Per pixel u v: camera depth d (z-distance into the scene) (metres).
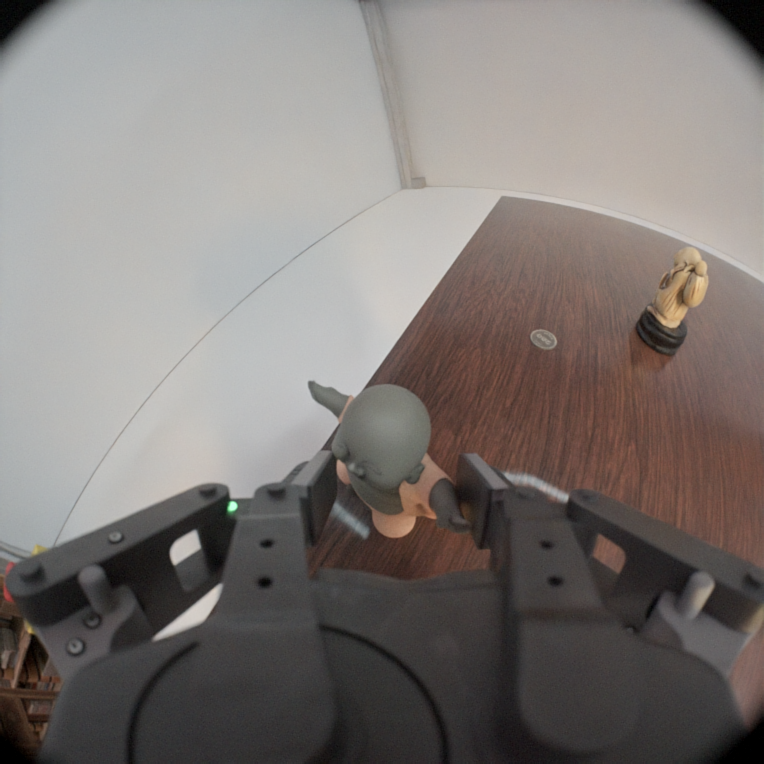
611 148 0.275
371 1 0.192
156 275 0.240
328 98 0.309
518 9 0.134
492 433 0.162
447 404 0.183
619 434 0.136
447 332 0.226
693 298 0.109
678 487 0.100
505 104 0.325
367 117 0.398
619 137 0.247
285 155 0.311
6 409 0.113
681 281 0.114
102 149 0.119
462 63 0.285
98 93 0.075
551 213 0.367
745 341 0.128
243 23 0.127
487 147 0.426
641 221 0.328
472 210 0.411
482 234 0.338
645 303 0.198
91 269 0.170
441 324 0.233
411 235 0.373
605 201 0.367
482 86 0.313
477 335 0.217
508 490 0.066
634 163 0.266
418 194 0.534
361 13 0.222
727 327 0.147
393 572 0.125
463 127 0.412
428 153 0.503
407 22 0.234
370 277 0.312
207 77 0.156
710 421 0.111
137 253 0.210
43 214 0.100
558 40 0.156
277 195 0.335
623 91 0.169
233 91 0.194
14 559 0.093
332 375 0.224
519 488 0.063
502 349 0.202
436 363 0.207
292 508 0.057
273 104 0.248
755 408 0.093
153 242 0.221
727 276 0.192
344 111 0.349
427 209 0.447
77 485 0.197
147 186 0.184
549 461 0.141
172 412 0.245
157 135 0.160
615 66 0.138
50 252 0.123
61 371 0.169
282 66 0.215
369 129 0.419
